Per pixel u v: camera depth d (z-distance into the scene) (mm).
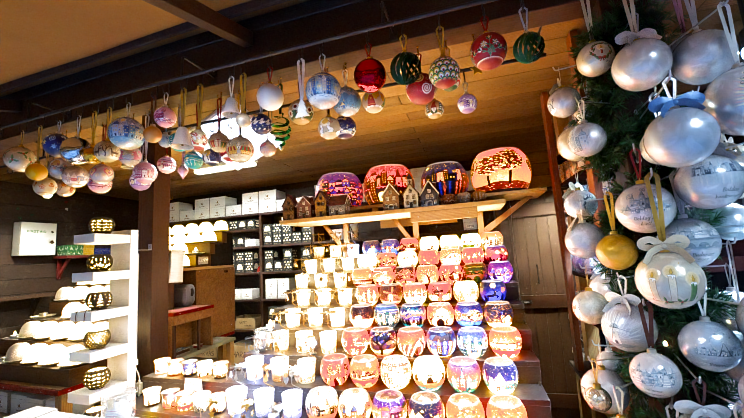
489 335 1200
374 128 2223
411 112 2002
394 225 2128
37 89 1418
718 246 593
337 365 1185
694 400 680
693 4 634
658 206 593
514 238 3020
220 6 1010
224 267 2357
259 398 1138
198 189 3708
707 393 655
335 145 2523
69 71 1324
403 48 796
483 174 1763
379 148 2656
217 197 3683
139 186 1361
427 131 2340
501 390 1024
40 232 3017
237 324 3433
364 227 3408
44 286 3095
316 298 1513
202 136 930
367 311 1427
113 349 1312
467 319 1295
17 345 1555
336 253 2017
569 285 1682
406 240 1883
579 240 790
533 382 1096
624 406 733
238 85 1146
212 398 1120
